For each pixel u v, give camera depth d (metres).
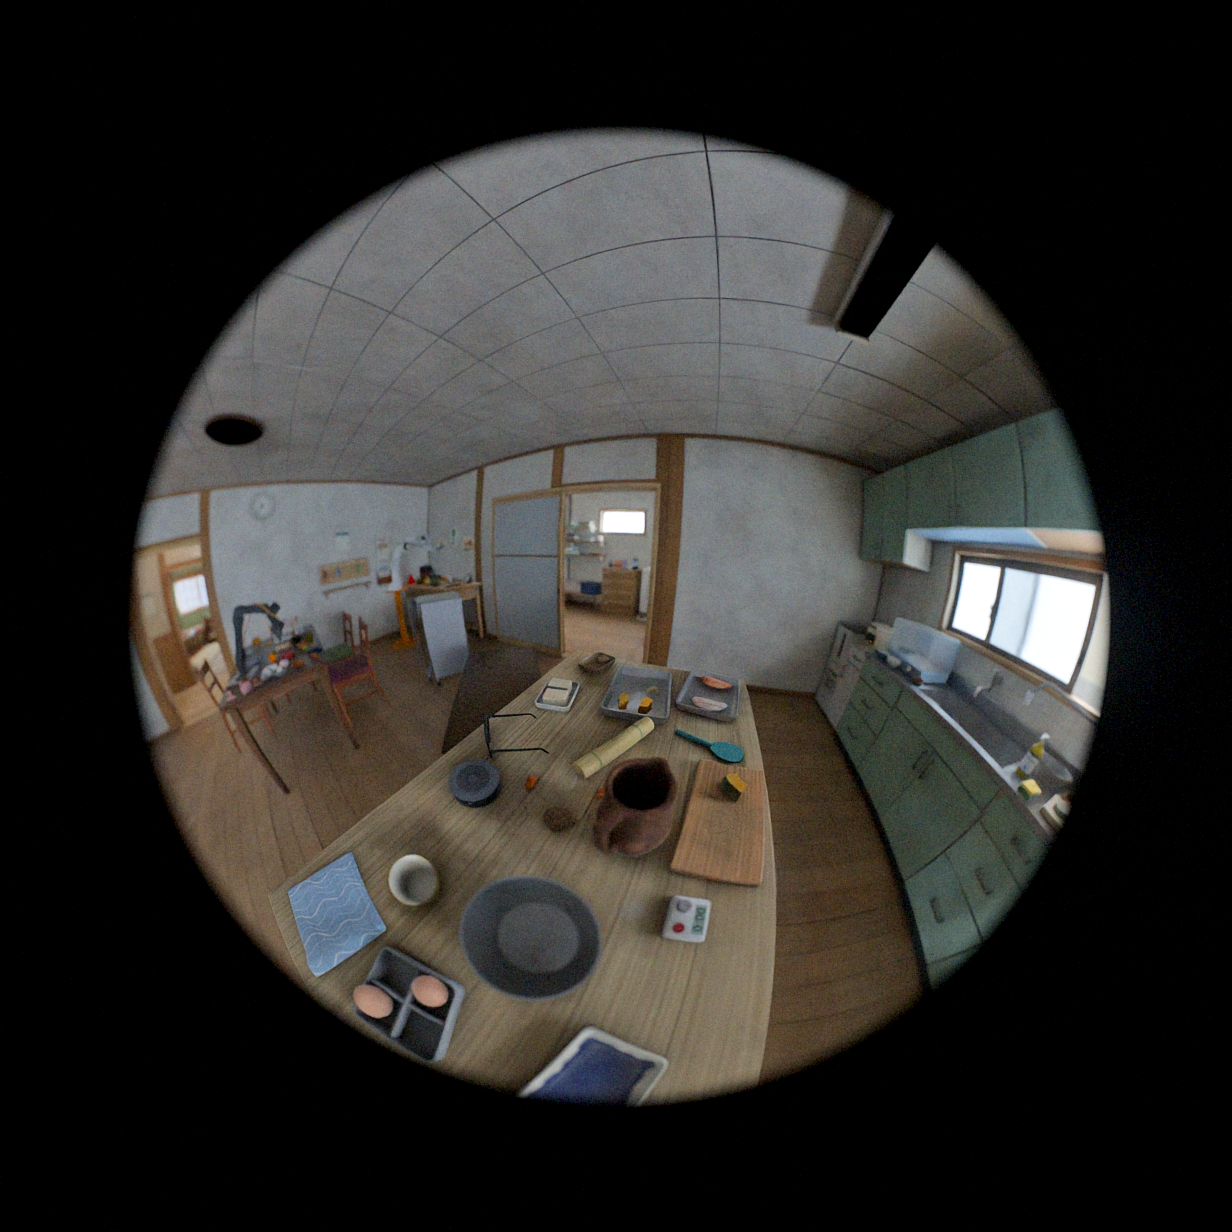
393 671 2.080
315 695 1.238
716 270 0.250
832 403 0.799
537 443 2.194
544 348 0.780
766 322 0.440
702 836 0.320
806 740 1.510
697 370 0.940
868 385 0.491
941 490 0.516
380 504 2.364
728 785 0.406
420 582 3.028
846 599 1.757
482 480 2.718
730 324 0.523
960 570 0.599
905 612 1.195
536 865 0.266
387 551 2.674
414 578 3.285
